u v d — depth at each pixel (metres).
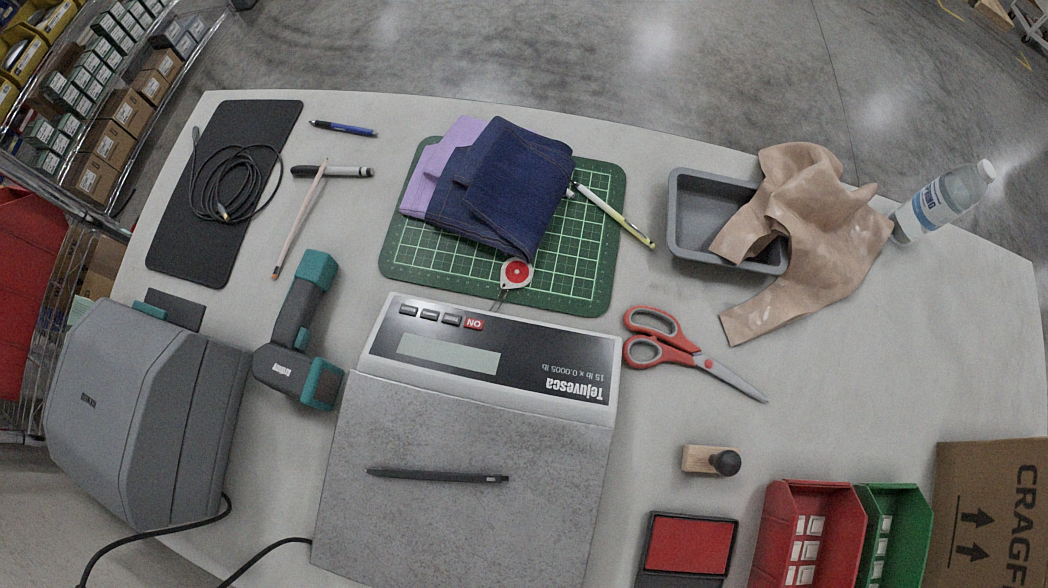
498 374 0.426
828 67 1.816
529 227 0.499
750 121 1.677
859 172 1.610
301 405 0.469
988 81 1.939
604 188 0.548
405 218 0.537
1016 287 0.504
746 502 0.431
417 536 0.349
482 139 0.517
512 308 0.504
